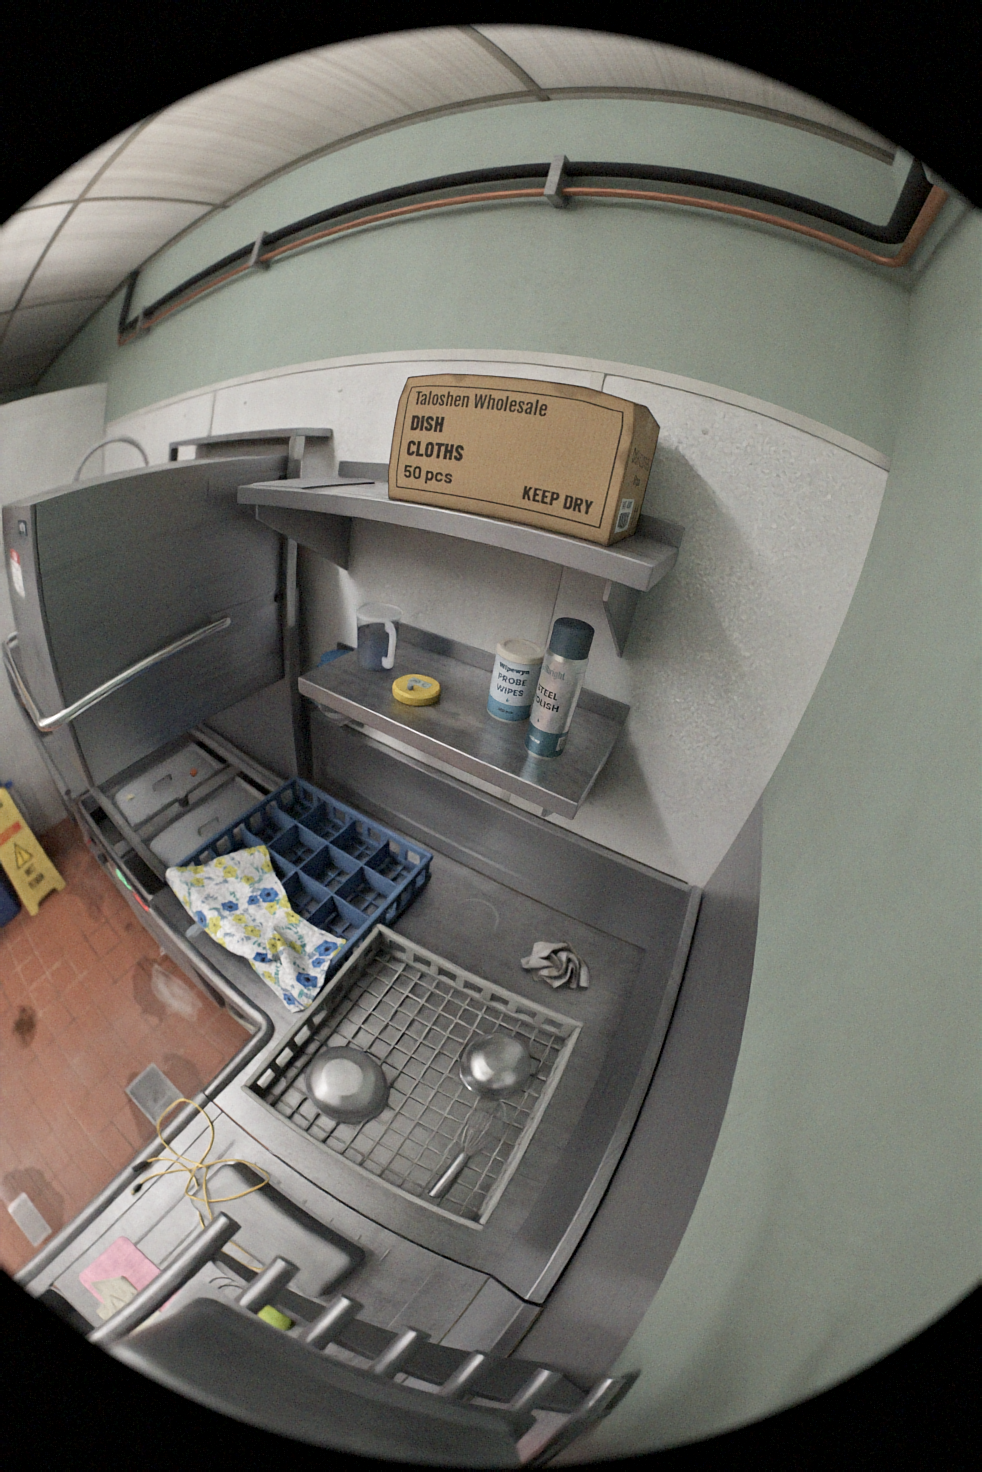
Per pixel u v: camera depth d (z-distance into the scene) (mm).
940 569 317
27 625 618
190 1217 388
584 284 544
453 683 946
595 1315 200
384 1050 838
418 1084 788
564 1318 227
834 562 612
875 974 255
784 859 590
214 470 715
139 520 618
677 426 631
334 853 1183
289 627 1100
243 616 971
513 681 815
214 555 823
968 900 181
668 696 872
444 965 947
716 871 970
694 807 949
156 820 1248
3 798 1290
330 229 562
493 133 326
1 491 955
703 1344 81
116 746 759
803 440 540
